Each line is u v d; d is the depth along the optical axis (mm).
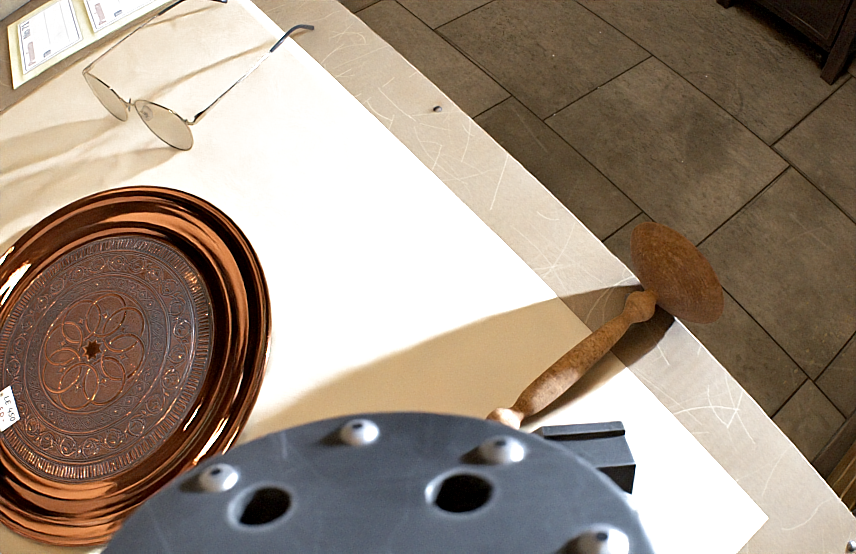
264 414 299
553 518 60
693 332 1196
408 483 68
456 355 305
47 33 500
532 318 312
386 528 62
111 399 307
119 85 444
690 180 1389
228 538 62
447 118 388
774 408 1093
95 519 268
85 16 505
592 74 1595
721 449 267
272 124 400
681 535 249
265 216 362
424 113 392
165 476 279
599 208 1371
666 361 293
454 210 351
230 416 291
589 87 1572
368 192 363
